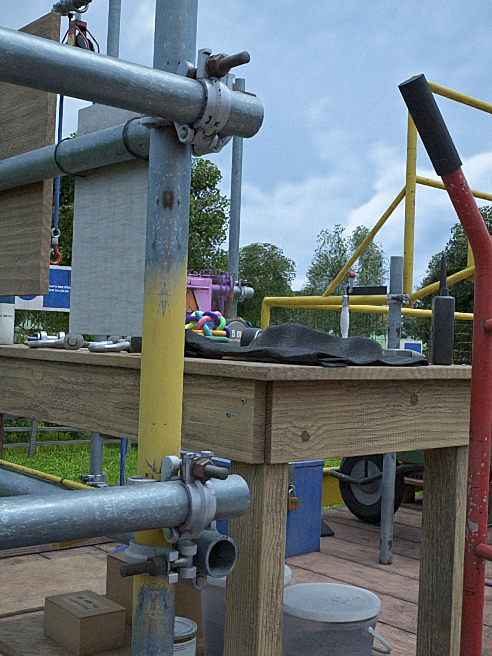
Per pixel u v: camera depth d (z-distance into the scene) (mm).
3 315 1776
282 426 1121
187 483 907
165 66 954
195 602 1731
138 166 1169
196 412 1191
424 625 1437
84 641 1615
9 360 1626
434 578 1426
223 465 3273
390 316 3236
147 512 865
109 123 1229
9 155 1469
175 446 958
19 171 1335
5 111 1488
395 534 3738
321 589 1533
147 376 954
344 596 1495
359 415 1220
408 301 3228
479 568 1065
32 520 782
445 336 1418
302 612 1404
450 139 1031
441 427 1349
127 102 856
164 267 950
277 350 1186
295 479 3304
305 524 3345
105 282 1222
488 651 2324
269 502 1123
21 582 2771
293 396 1133
